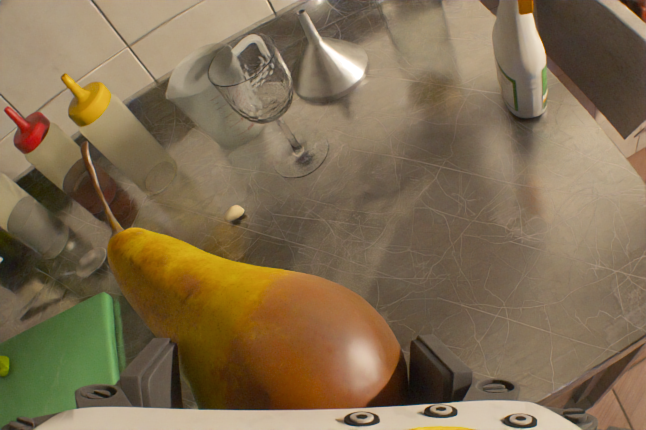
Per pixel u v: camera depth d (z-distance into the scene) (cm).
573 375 41.0
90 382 55.8
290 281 15.2
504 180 52.8
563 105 54.7
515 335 44.8
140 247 17.0
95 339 58.7
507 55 49.0
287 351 13.3
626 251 44.5
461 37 64.9
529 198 50.8
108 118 73.1
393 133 60.6
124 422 7.8
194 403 52.0
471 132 57.1
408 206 55.2
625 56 64.8
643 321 40.7
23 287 70.5
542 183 51.1
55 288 67.7
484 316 46.7
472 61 62.2
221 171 66.9
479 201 52.6
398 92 63.5
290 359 13.2
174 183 68.9
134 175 72.9
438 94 61.3
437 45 65.5
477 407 8.8
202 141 71.1
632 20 59.7
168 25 67.1
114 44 66.1
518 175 52.5
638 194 46.6
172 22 67.0
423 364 14.4
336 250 55.5
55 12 58.4
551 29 84.0
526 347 43.9
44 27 59.3
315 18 72.5
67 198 76.5
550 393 41.1
